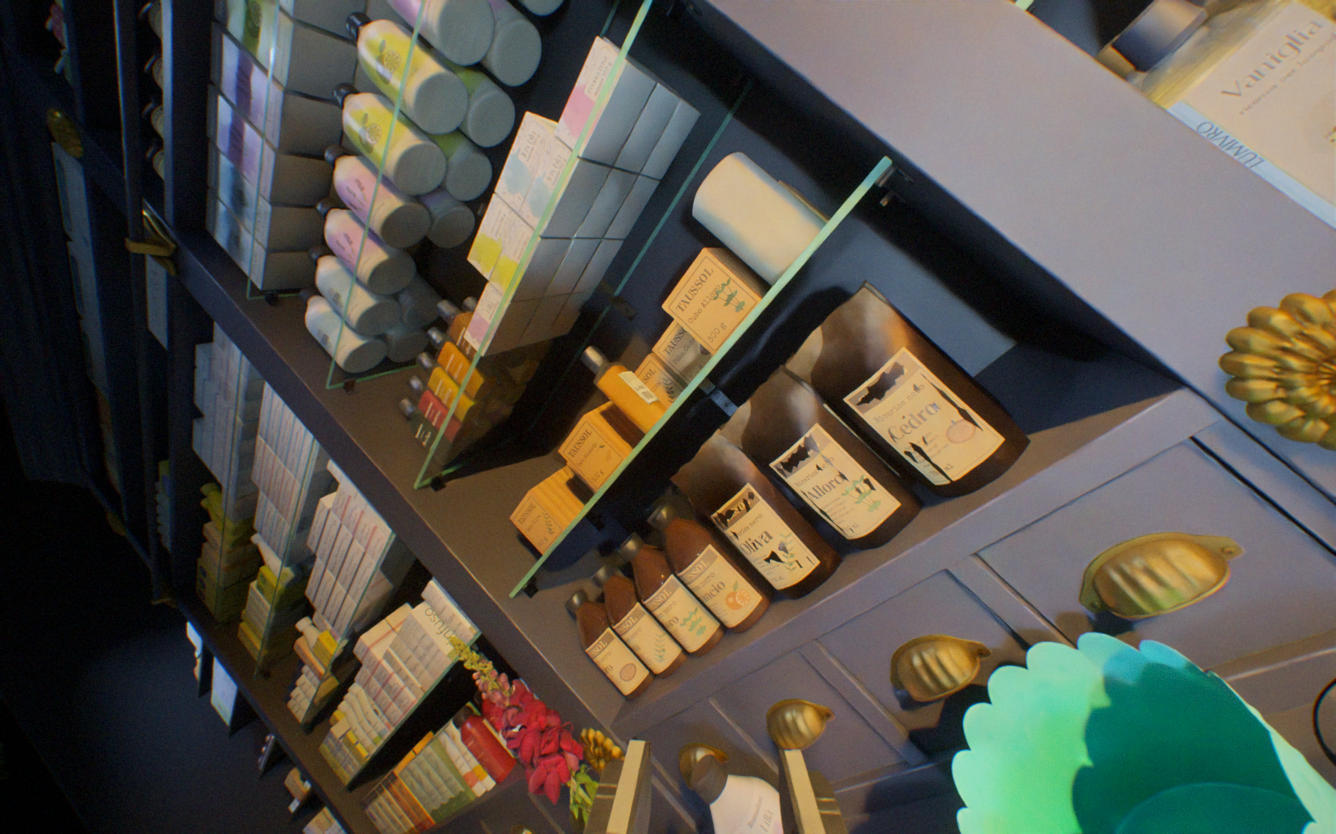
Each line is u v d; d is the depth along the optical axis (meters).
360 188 0.653
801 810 0.117
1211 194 0.263
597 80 0.445
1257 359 0.266
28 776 4.771
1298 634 0.312
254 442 1.116
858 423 0.445
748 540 0.509
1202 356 0.284
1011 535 0.374
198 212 0.864
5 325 1.330
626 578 0.695
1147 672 0.315
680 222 0.726
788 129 0.621
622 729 0.673
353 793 1.538
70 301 1.289
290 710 1.588
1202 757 0.317
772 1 0.330
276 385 0.836
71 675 2.063
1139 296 0.288
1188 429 0.299
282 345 0.815
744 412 0.500
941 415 0.388
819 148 0.612
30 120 1.007
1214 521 0.314
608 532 0.945
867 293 0.406
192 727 2.157
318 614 1.211
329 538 1.016
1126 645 0.316
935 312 0.606
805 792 0.123
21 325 1.344
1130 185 0.276
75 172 1.037
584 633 0.706
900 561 0.411
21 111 1.010
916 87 0.308
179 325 0.987
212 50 0.704
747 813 0.468
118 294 1.139
